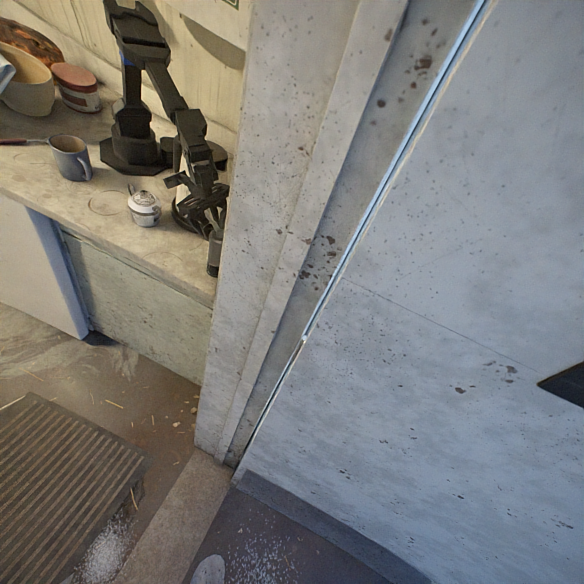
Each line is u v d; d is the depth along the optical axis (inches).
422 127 14.41
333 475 41.31
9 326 68.58
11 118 47.90
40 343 67.89
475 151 13.93
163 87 34.10
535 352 19.25
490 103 12.86
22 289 61.79
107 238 40.82
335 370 27.27
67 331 67.26
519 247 15.79
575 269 15.65
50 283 56.44
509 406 22.75
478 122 13.31
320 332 24.84
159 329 57.53
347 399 29.40
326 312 23.20
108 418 63.14
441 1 13.74
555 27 11.54
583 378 19.07
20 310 68.55
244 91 19.40
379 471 36.05
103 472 58.55
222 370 40.25
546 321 17.77
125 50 34.36
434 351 21.93
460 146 13.99
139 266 47.76
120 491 57.72
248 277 27.85
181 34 48.39
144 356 70.74
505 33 11.80
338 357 26.02
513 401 22.32
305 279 25.45
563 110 12.48
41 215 46.83
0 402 61.62
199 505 58.93
